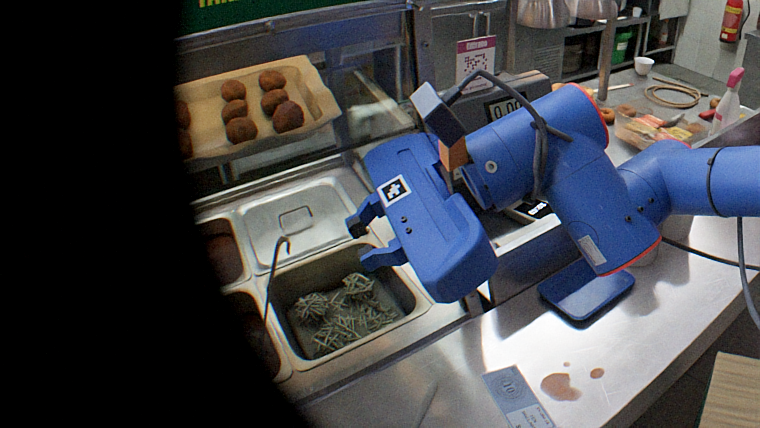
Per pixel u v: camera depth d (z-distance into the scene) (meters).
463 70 0.918
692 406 1.419
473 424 0.500
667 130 1.474
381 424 0.423
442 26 2.393
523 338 0.698
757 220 1.205
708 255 0.546
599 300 0.833
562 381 0.637
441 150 0.387
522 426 0.529
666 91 1.898
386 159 0.401
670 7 4.334
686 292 0.913
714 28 4.579
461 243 0.333
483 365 0.614
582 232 0.439
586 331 0.756
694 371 1.581
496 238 0.921
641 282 0.914
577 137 0.456
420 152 0.416
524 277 0.801
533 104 0.460
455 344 0.632
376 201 0.365
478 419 0.512
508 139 0.419
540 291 0.806
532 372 0.635
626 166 0.516
